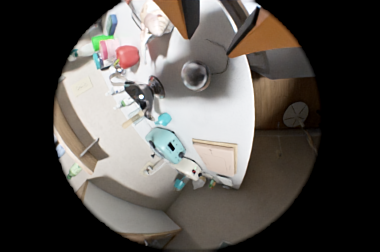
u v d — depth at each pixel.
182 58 0.139
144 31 0.097
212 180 0.577
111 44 0.155
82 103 0.203
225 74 0.119
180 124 0.294
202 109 0.197
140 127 0.466
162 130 0.365
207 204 0.505
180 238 0.235
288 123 0.569
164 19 0.058
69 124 0.142
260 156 0.652
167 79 0.195
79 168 0.122
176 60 0.148
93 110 0.257
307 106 0.310
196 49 0.114
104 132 0.304
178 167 0.452
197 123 0.240
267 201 0.266
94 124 0.261
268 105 0.689
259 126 0.905
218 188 0.611
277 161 0.478
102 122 0.298
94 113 0.262
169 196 0.588
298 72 0.091
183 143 0.387
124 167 0.364
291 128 0.574
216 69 0.122
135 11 0.076
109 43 0.146
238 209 0.349
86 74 0.196
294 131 0.522
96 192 0.156
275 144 0.628
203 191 0.643
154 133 0.366
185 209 0.515
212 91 0.154
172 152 0.325
